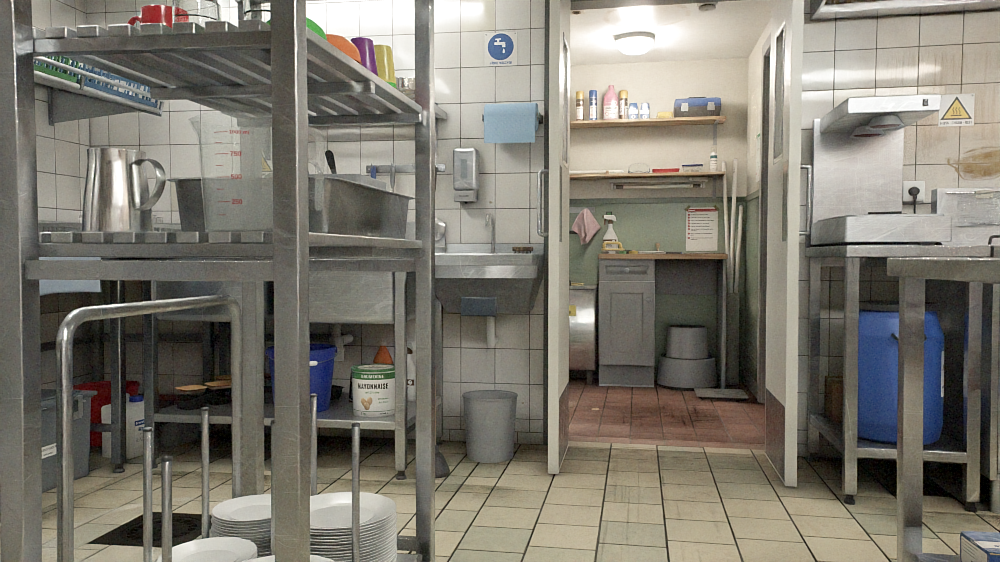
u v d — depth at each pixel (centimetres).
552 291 311.4
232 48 123.1
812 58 339.8
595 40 495.9
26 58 125.9
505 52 361.5
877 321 284.7
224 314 321.1
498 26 362.1
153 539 247.4
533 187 361.8
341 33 374.8
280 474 118.5
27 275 125.4
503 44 361.6
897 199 327.1
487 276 326.0
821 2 317.8
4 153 124.5
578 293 532.1
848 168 329.8
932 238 276.2
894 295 337.4
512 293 332.2
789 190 295.2
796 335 296.5
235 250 122.9
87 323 397.5
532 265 323.1
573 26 465.8
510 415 334.6
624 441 372.2
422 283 192.4
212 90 160.0
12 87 123.9
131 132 394.7
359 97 171.1
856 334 277.7
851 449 279.3
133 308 152.5
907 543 173.8
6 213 124.8
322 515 176.5
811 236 334.4
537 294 363.0
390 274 309.0
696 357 517.0
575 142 561.5
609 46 510.0
